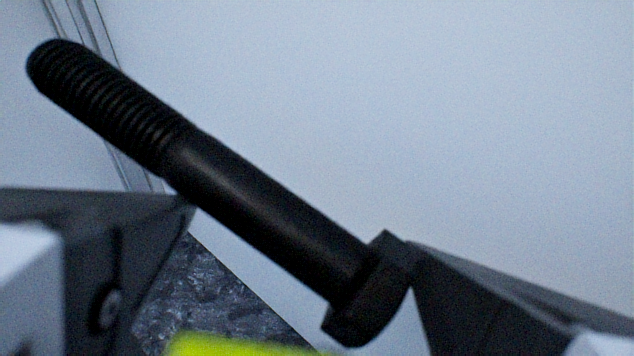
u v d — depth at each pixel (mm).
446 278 83
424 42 104
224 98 199
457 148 113
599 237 96
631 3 71
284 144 179
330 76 136
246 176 93
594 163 88
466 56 97
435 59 104
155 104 97
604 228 94
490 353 64
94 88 94
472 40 94
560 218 101
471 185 116
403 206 142
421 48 105
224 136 221
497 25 89
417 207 137
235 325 305
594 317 62
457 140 111
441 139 115
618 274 97
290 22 137
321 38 130
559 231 103
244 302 323
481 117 103
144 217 63
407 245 99
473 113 104
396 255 90
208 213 95
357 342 88
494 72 94
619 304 101
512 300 61
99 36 271
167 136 93
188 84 221
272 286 289
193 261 359
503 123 99
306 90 149
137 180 347
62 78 95
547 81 87
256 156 205
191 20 184
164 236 78
